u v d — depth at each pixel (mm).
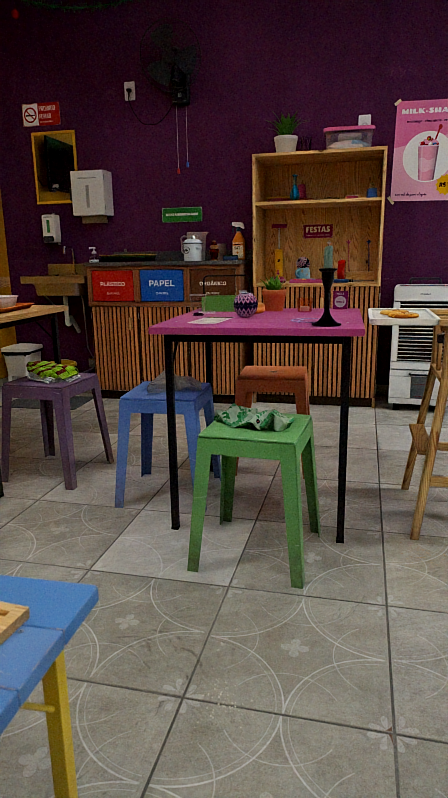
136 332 3869
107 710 1268
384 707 1263
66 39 4000
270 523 2138
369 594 1683
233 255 3762
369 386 3668
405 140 3650
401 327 3543
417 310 2214
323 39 3624
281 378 2504
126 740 1188
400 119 3629
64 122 4143
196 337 1910
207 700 1291
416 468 2661
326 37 3618
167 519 2186
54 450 2907
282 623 1556
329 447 2976
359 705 1269
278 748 1162
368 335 3585
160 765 1128
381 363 4021
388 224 3793
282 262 3891
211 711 1259
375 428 3287
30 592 799
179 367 3866
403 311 2079
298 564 1706
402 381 3573
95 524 2156
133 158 4088
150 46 3879
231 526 2120
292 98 3748
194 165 3999
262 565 1849
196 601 1663
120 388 4004
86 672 1385
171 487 2063
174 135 3982
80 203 4099
